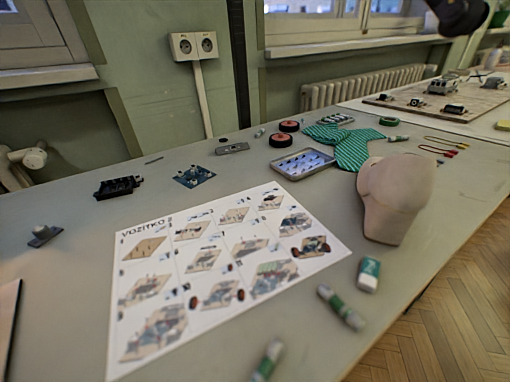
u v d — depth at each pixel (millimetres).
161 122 786
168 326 229
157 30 661
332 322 225
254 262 288
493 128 618
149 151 809
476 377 725
